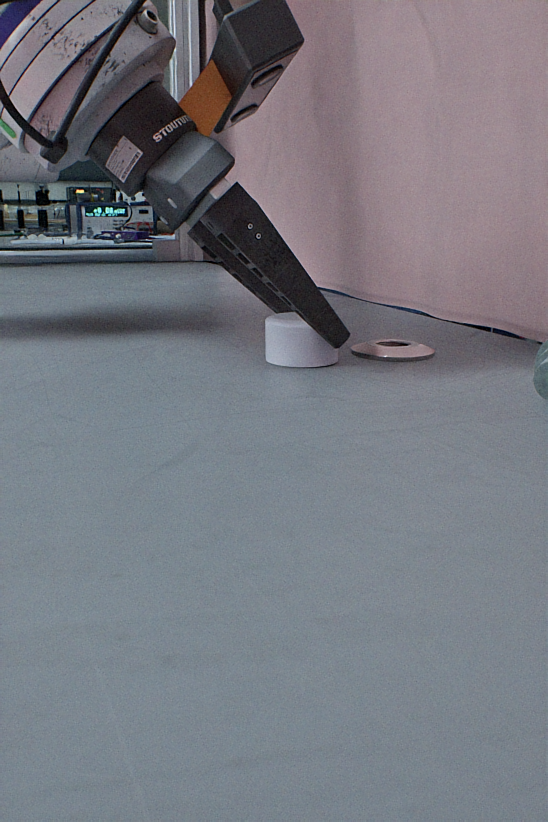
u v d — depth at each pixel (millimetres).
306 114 795
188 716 120
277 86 848
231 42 321
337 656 137
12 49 313
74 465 238
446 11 537
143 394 330
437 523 195
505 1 484
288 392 336
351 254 715
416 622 148
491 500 211
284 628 146
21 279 872
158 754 112
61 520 196
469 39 512
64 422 286
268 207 934
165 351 432
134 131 346
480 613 152
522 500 212
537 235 467
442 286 567
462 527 193
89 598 156
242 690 127
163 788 105
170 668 133
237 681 129
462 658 136
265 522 195
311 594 159
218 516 199
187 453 250
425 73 578
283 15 318
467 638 143
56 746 113
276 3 317
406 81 601
